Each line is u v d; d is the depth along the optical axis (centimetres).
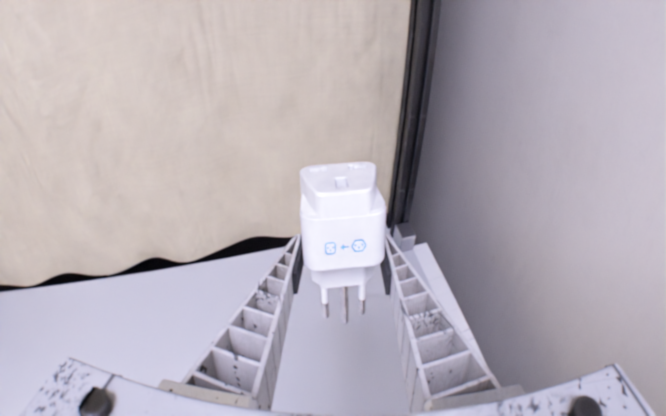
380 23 37.0
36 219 35.5
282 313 10.2
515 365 49.8
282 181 45.0
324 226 11.7
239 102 38.2
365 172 13.2
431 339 8.4
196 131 37.6
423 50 34.9
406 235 47.4
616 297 28.0
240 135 40.7
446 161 71.8
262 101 38.3
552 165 39.3
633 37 22.0
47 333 33.9
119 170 37.3
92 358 33.1
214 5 31.1
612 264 28.8
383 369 35.7
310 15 34.1
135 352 35.0
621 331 26.8
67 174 33.0
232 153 41.7
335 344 38.1
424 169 83.8
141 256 45.5
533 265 45.1
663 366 19.4
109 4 25.6
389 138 46.8
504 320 53.5
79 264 41.4
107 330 36.5
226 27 32.9
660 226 21.3
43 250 38.5
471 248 64.3
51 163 31.3
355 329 39.6
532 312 45.4
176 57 31.9
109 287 41.6
